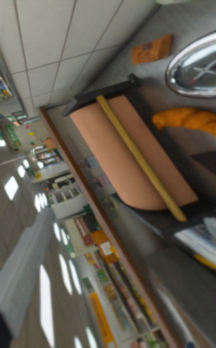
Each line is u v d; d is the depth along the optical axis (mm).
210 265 433
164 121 304
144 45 275
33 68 329
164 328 569
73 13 210
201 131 285
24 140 7375
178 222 315
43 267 3593
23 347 1802
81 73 449
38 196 7583
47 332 2395
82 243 2905
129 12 245
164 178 353
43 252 91
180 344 521
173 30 245
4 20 187
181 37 240
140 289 640
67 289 4401
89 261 2664
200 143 299
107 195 712
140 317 2642
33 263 81
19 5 173
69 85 527
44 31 227
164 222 326
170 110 289
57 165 8056
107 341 4442
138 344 3370
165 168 358
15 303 62
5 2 165
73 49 303
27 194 5728
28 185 6724
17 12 182
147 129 377
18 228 3403
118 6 224
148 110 378
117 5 222
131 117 384
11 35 215
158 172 356
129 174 380
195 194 376
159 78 309
